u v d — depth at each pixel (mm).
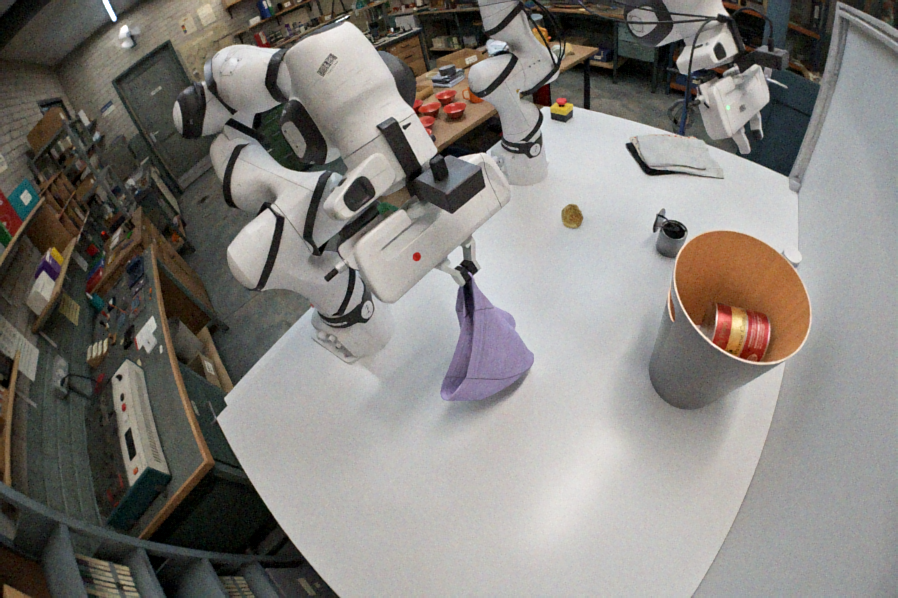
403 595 413
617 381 620
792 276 392
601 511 472
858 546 105
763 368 330
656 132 1148
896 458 123
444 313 789
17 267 597
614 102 3203
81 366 866
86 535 245
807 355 456
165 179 3600
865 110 371
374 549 474
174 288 1700
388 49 3496
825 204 577
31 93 908
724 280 517
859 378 259
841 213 471
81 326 1023
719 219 832
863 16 267
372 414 654
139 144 3067
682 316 397
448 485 545
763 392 525
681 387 485
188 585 486
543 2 3657
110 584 218
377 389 690
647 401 581
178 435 702
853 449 206
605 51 3467
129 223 1497
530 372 666
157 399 787
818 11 1487
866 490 145
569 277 797
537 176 1028
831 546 143
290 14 3920
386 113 294
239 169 508
